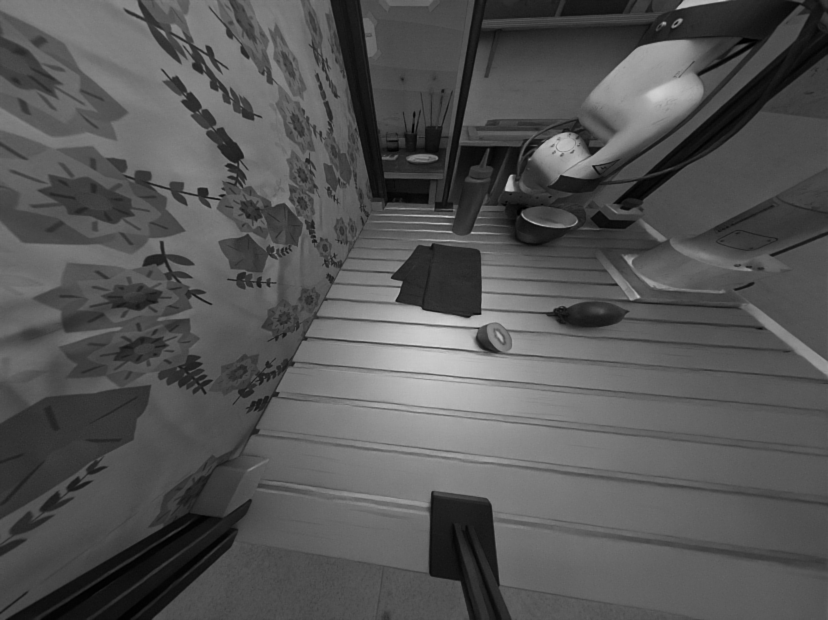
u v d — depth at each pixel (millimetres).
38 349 96
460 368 282
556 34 778
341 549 177
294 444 228
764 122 1128
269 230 227
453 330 324
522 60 848
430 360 291
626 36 766
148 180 127
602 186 959
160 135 130
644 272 369
